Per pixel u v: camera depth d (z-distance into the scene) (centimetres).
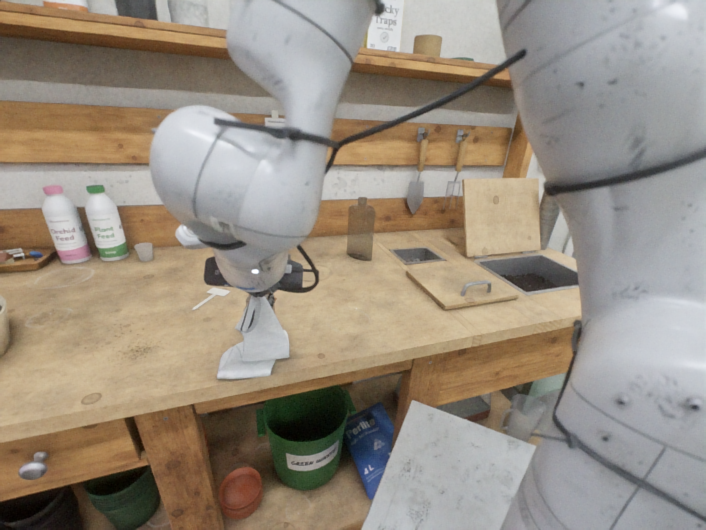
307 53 16.7
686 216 18.1
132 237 98.5
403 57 85.1
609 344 18.6
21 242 90.0
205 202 18.9
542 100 17.0
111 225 88.2
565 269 105.4
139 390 51.3
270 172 18.5
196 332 65.1
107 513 86.7
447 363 75.9
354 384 149.3
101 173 91.3
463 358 77.0
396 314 74.9
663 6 13.2
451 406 135.3
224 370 54.2
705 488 16.1
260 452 117.4
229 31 17.2
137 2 69.2
